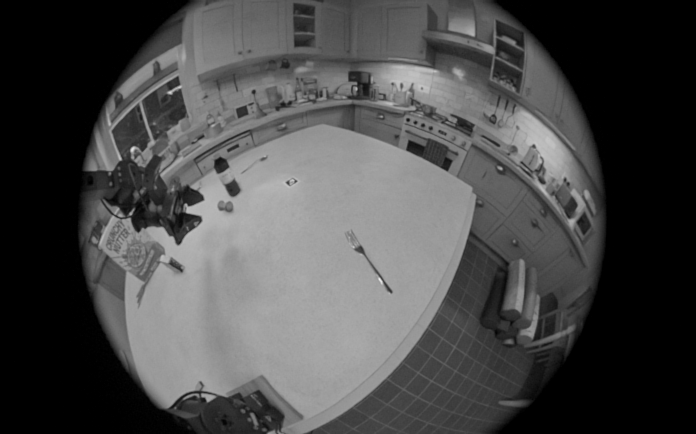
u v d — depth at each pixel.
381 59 1.072
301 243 0.401
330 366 0.207
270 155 0.765
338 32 0.781
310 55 0.929
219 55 0.392
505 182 0.666
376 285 0.326
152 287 0.221
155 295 0.208
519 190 0.581
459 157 0.879
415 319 0.266
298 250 0.387
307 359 0.215
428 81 1.008
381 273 0.345
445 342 0.665
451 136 0.842
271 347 0.224
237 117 0.983
